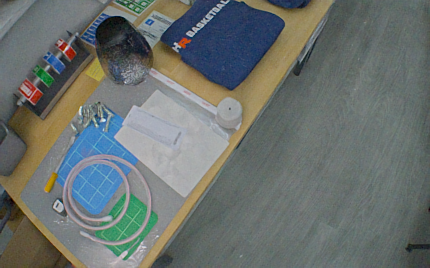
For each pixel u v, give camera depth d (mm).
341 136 1843
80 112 930
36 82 889
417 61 2032
